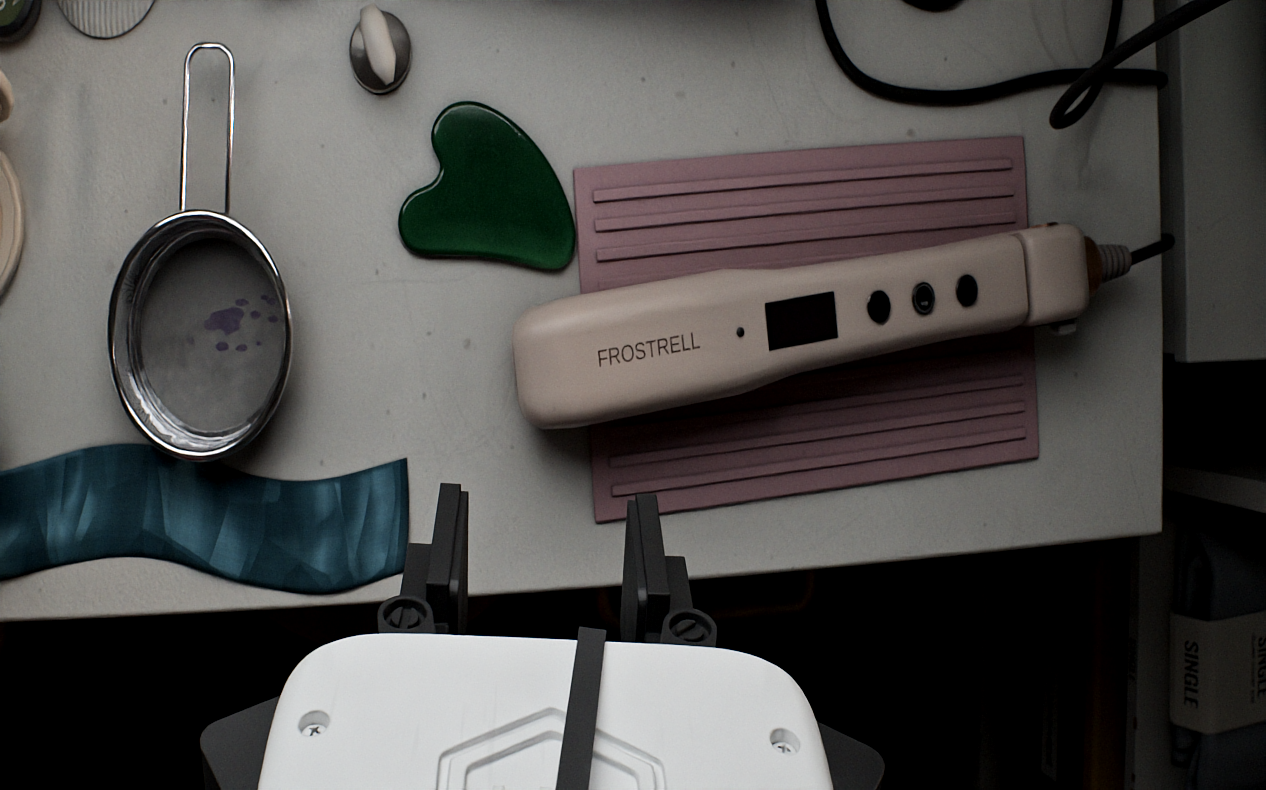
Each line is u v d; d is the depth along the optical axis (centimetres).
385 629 23.3
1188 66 67.2
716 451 57.3
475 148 54.5
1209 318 68.2
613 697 19.8
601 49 55.9
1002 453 60.2
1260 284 68.8
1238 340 68.6
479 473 55.8
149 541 53.0
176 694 125.3
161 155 52.5
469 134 54.4
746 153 57.4
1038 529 61.2
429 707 19.2
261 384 53.7
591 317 50.8
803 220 57.8
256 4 52.9
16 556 51.6
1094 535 61.8
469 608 85.7
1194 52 67.2
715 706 20.0
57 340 52.0
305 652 127.7
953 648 141.4
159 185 52.5
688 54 56.7
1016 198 59.8
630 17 56.1
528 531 56.3
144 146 52.3
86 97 51.7
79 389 52.2
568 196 56.0
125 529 52.7
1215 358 68.4
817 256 58.0
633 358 51.2
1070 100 50.2
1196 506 99.9
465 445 55.6
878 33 58.3
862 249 58.4
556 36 55.5
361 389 54.6
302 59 53.4
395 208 54.5
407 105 54.4
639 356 51.3
